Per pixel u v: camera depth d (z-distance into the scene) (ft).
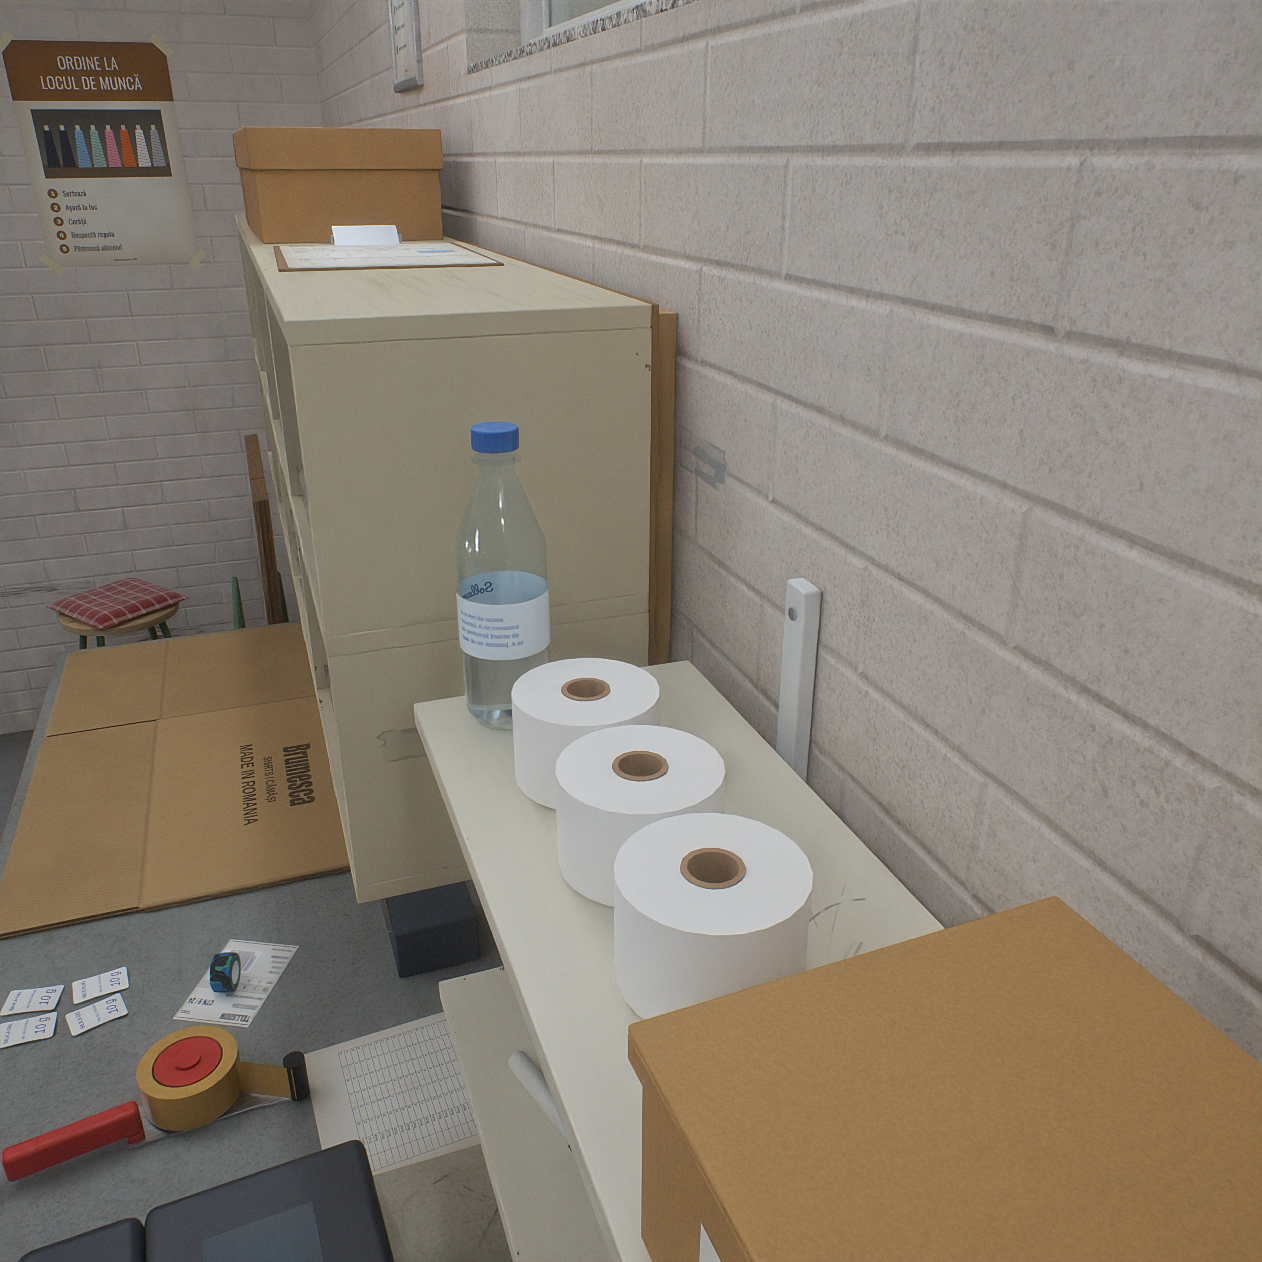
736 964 1.556
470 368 2.602
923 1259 0.938
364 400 2.543
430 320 2.526
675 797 1.862
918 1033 1.181
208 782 5.967
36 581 11.306
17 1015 4.396
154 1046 4.015
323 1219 2.627
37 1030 4.291
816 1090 1.108
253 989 4.535
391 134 4.576
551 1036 1.626
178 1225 2.612
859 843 2.087
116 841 5.449
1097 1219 0.974
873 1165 1.025
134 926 4.908
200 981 4.578
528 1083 2.597
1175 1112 1.083
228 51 10.103
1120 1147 1.045
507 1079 2.659
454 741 2.449
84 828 5.555
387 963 4.686
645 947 1.596
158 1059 3.957
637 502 2.898
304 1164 2.771
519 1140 2.494
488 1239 3.140
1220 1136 1.057
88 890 5.084
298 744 6.357
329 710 4.038
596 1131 1.467
